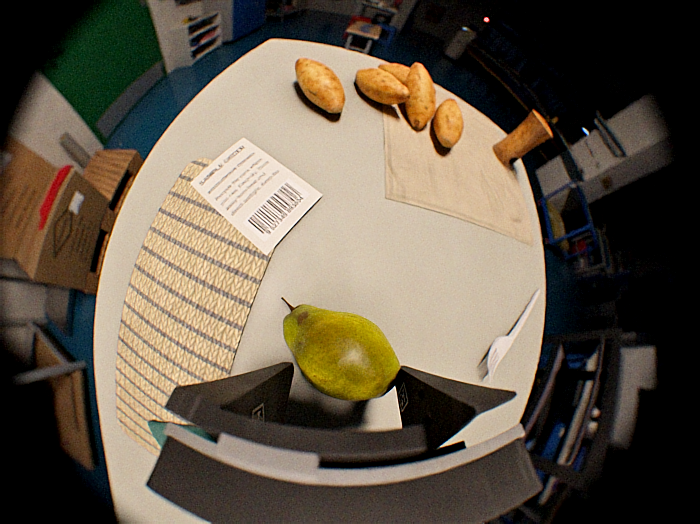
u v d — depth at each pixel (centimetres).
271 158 19.4
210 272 15.6
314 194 19.4
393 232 20.8
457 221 23.5
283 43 28.2
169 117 106.2
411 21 317.4
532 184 204.4
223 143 19.1
